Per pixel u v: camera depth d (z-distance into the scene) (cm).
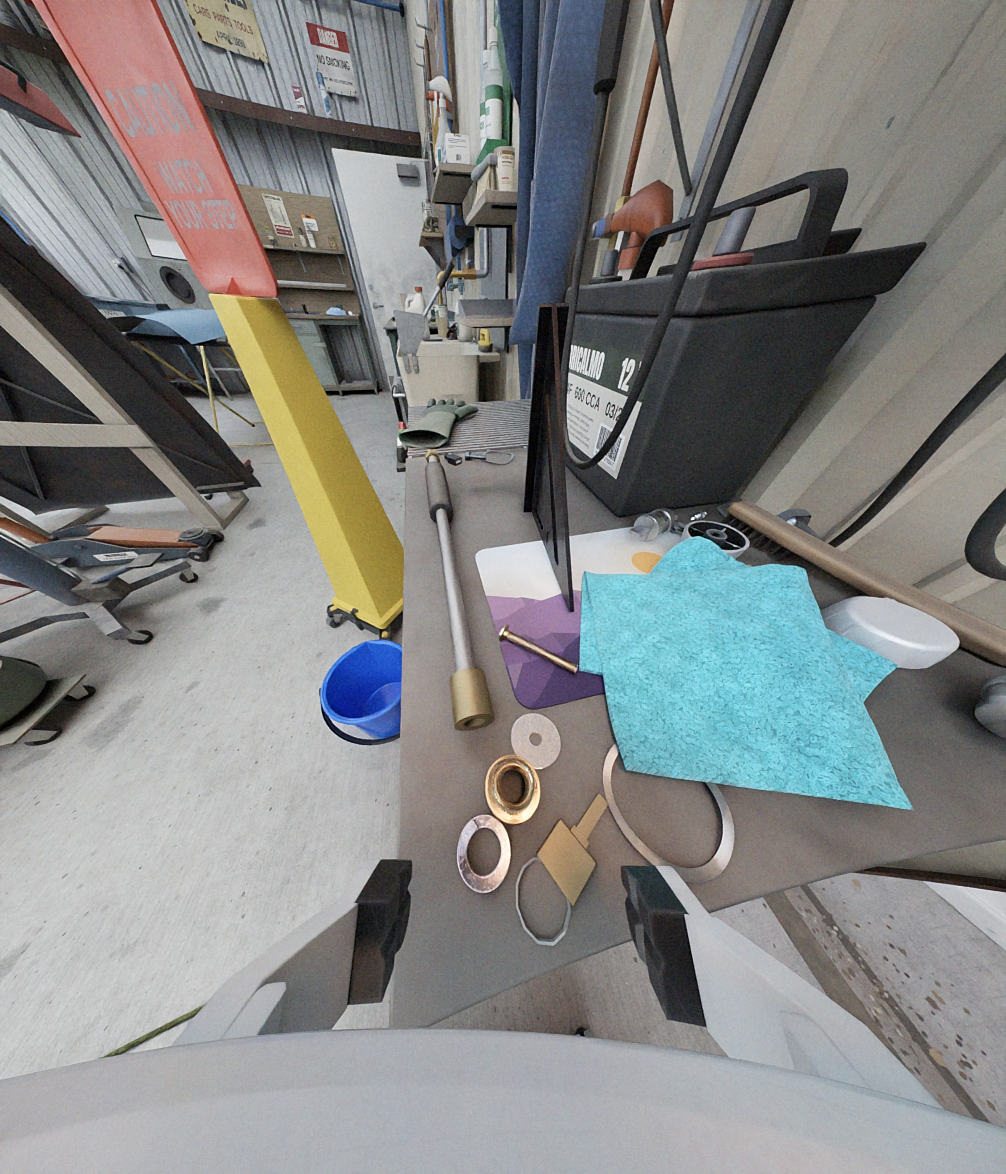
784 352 25.8
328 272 396.9
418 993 11.2
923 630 20.4
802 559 29.1
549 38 57.3
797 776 15.6
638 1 56.2
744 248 41.9
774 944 67.8
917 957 68.5
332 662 116.9
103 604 124.1
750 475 43.1
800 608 20.1
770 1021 5.7
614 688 18.6
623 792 15.4
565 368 30.4
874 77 32.0
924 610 22.4
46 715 104.3
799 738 16.3
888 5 31.6
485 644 22.0
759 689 17.7
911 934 70.5
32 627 118.5
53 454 171.3
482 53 114.3
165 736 98.0
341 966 6.8
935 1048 62.1
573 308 27.7
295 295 404.4
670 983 6.8
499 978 11.4
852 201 33.0
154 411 164.4
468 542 31.7
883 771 14.9
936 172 28.9
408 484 42.1
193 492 169.0
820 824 14.7
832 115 34.4
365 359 467.2
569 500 38.4
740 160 39.9
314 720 100.6
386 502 213.2
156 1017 62.7
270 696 106.9
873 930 70.3
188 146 49.6
